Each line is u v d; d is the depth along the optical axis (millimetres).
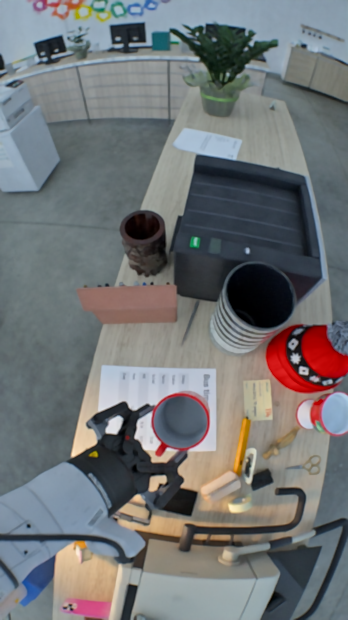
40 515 137
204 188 622
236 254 499
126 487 205
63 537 108
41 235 1988
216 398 600
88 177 2278
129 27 1658
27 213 2105
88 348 1607
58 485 168
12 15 2338
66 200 2152
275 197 615
